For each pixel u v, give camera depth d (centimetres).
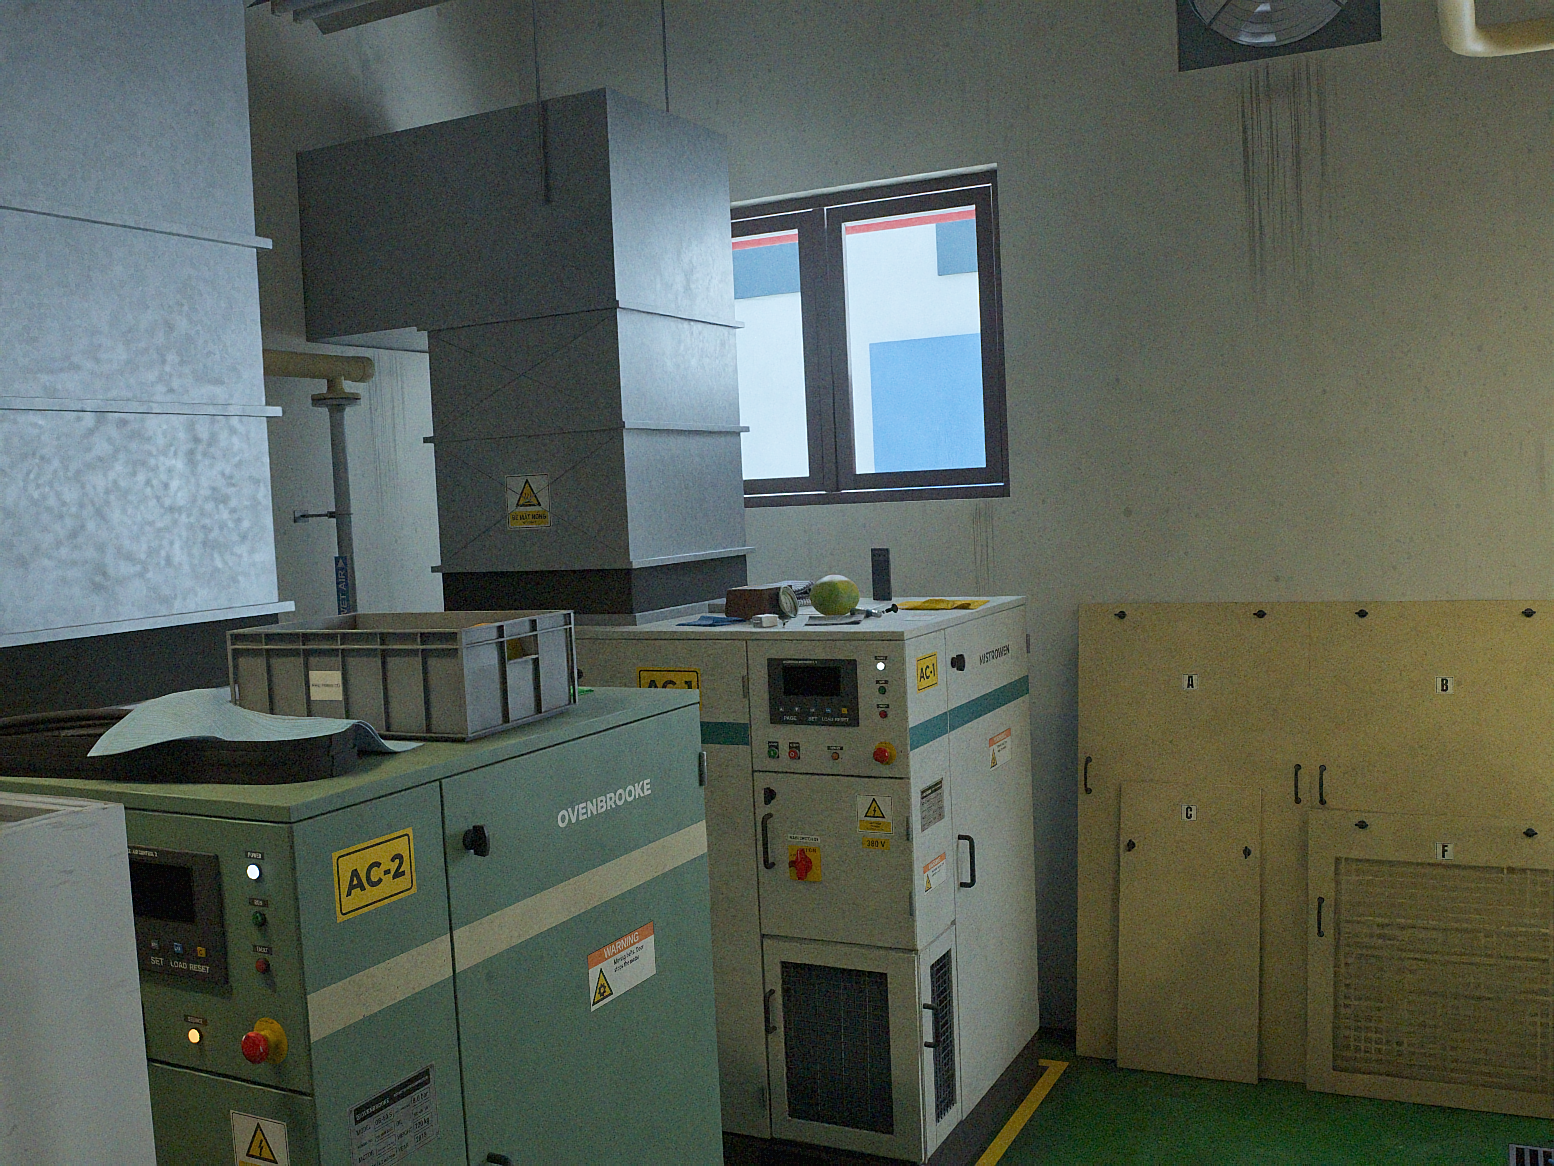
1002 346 483.1
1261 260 433.9
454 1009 199.3
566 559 412.6
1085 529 465.2
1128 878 450.6
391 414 485.5
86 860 155.5
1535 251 399.8
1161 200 445.9
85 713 224.8
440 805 197.6
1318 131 423.4
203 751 188.6
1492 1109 398.3
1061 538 469.0
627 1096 238.2
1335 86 420.2
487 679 218.7
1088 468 463.2
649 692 260.1
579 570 410.8
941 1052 380.6
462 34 520.1
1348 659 427.3
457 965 200.0
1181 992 440.3
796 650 364.4
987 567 481.2
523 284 411.9
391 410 485.5
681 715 255.7
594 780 231.1
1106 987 455.3
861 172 490.2
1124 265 452.7
